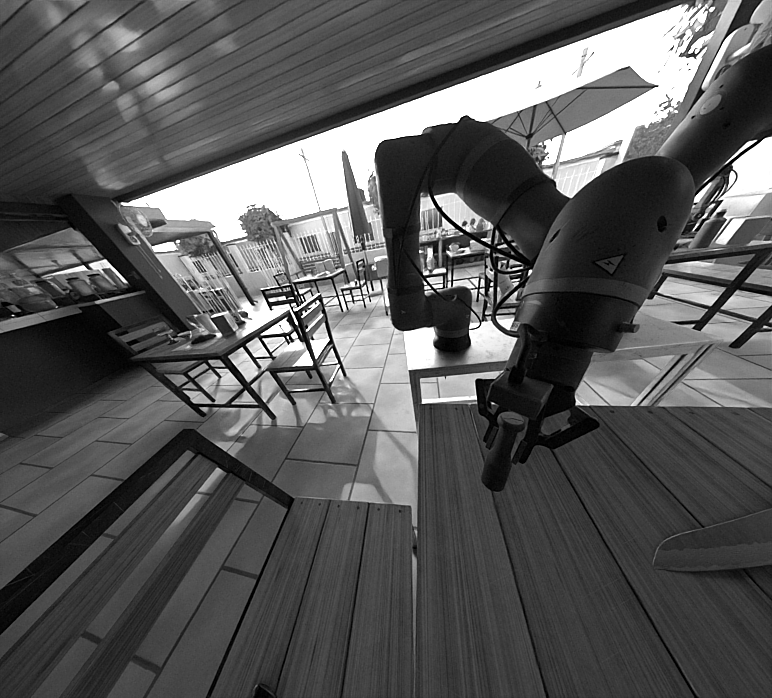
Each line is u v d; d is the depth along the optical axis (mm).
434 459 416
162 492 365
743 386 1141
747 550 247
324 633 405
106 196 2533
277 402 1749
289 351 1614
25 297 2356
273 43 1121
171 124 1562
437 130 396
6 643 765
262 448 1349
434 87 1647
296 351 1591
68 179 2012
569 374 209
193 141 1815
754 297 1871
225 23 985
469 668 216
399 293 591
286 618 430
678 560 252
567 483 342
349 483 1055
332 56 1268
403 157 402
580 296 191
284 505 614
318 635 404
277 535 584
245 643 411
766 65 276
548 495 332
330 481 1082
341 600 438
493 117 2210
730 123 314
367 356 2166
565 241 204
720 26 1338
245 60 1184
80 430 1898
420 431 479
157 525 350
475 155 394
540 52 1496
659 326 690
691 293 2132
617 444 381
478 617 243
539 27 1357
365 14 1069
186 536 384
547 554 277
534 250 338
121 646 294
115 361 3120
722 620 215
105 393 2494
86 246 4043
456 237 5256
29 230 2865
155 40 997
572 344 210
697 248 1274
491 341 791
